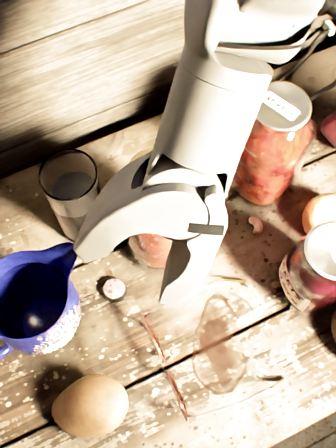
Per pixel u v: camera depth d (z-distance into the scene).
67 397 0.607
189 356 0.685
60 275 0.652
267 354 0.668
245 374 0.658
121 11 0.645
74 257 0.588
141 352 0.668
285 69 0.841
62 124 0.778
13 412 0.639
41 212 0.743
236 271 0.710
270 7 0.328
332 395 0.648
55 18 0.607
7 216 0.741
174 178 0.413
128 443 0.626
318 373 0.658
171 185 0.412
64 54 0.662
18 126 0.738
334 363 0.663
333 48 0.859
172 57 0.761
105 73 0.726
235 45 0.350
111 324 0.682
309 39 0.878
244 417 0.638
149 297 0.696
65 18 0.613
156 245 0.634
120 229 0.428
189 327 0.681
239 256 0.719
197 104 0.377
